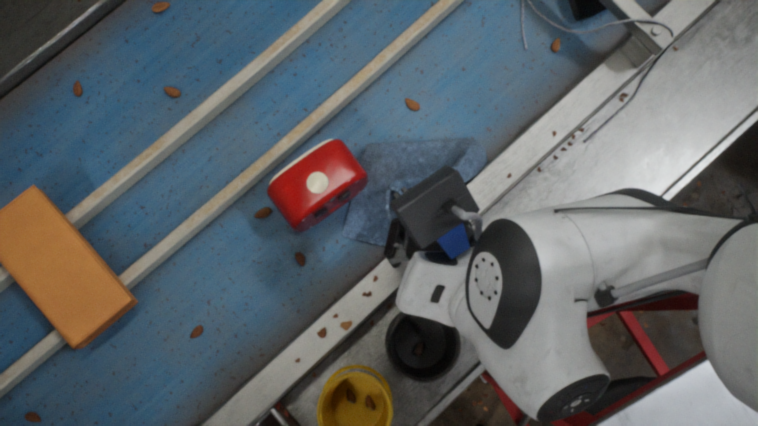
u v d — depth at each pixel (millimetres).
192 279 807
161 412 784
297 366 766
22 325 799
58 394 787
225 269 808
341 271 808
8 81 827
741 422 743
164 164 828
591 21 854
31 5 877
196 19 855
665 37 761
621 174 843
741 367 294
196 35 852
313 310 801
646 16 764
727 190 1717
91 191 823
